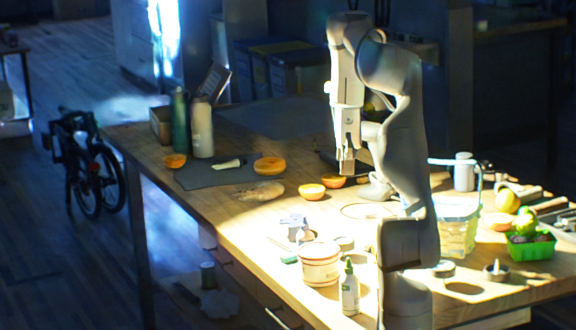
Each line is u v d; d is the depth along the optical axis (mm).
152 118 3585
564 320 3893
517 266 2326
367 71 1919
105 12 12348
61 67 9285
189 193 2963
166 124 3439
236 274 2724
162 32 7759
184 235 4998
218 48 7105
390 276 1652
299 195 2890
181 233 5027
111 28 11269
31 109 6973
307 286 2287
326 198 2852
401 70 1909
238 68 6752
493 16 5586
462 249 2351
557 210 2628
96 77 8766
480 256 2394
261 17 7011
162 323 4069
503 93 5422
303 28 6637
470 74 5170
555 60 5474
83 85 8483
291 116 3749
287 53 6219
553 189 5333
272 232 2622
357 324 2091
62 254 4849
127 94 8064
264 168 3061
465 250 2354
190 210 2868
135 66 8426
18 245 4997
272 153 3306
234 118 3769
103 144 5233
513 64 5400
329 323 2103
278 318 2383
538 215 2594
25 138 6946
